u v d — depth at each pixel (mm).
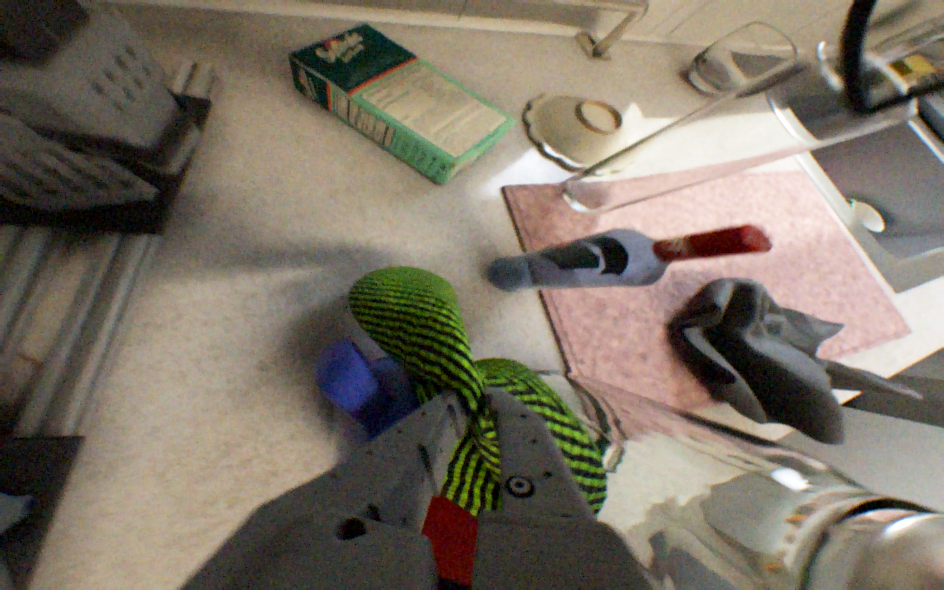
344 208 232
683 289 281
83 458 154
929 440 920
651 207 307
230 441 170
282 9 279
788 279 320
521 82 329
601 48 366
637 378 239
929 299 375
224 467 166
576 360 232
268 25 273
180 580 148
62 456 134
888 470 910
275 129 241
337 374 121
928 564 64
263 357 187
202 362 179
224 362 182
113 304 162
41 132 119
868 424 1029
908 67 495
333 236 223
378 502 54
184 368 176
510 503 51
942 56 432
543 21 353
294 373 189
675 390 244
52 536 143
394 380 148
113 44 99
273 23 275
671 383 245
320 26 287
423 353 113
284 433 177
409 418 83
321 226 223
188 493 159
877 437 988
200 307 188
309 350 195
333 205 231
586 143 293
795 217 359
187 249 197
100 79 99
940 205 531
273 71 258
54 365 148
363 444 104
